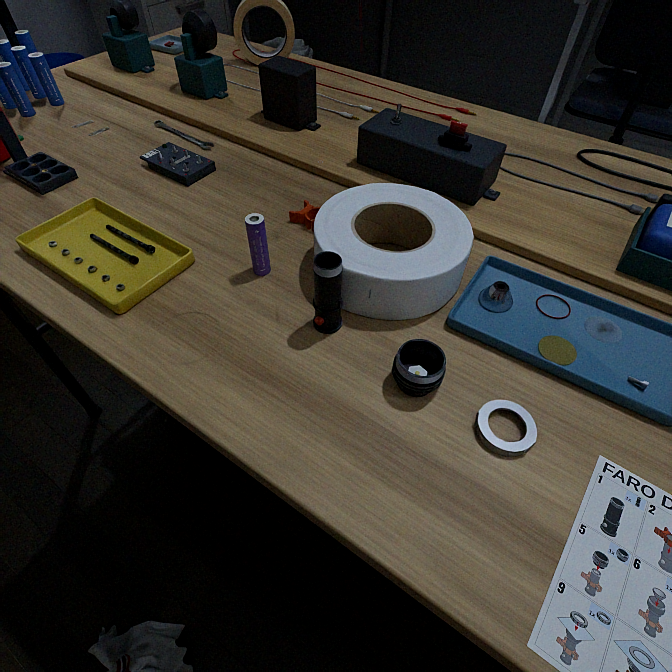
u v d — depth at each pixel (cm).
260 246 42.6
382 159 55.4
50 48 212.7
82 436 115.6
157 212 52.4
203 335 40.3
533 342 40.1
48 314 41.6
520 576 28.0
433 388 34.8
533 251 47.2
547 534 29.6
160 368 37.8
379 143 54.1
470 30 224.2
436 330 41.2
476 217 50.8
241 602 92.1
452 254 40.1
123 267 45.6
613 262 46.1
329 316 39.0
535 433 33.5
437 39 235.8
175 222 51.2
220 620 89.9
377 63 263.2
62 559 96.7
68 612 90.4
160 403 36.3
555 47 208.3
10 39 155.3
